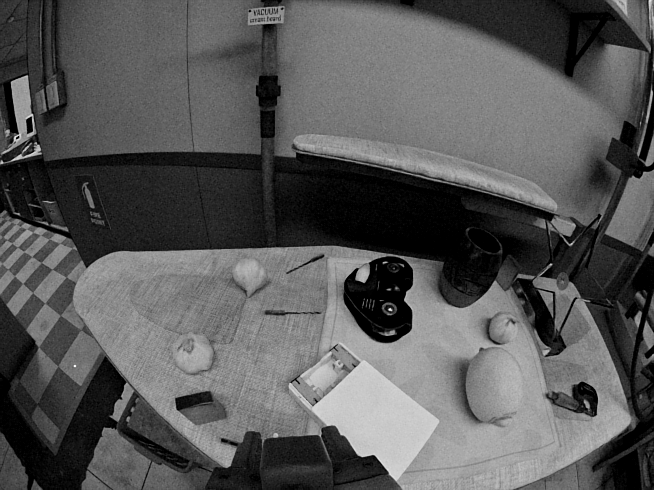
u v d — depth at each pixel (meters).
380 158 0.358
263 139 0.445
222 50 0.402
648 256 0.389
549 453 0.149
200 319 0.316
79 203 0.720
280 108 0.465
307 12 0.345
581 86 0.270
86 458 0.561
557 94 0.309
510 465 0.158
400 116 0.437
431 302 0.366
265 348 0.295
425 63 0.367
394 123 0.447
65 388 0.784
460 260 0.317
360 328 0.326
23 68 1.934
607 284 0.527
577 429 0.157
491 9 0.263
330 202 0.571
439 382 0.262
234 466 0.093
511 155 0.421
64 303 1.212
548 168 0.407
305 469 0.065
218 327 0.310
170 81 0.445
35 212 1.797
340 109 0.450
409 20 0.325
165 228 0.703
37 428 0.515
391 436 0.194
